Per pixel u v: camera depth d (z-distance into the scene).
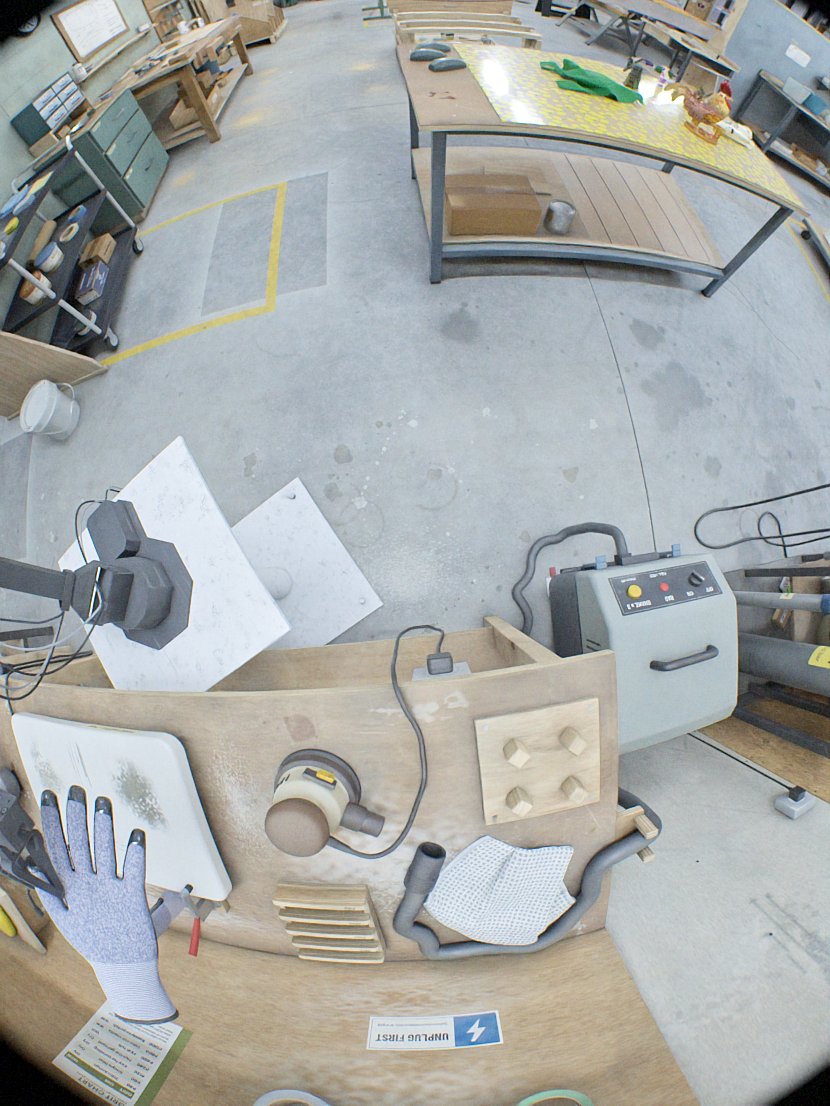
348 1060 0.224
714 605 0.821
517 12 1.902
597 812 0.495
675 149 0.686
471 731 0.504
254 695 0.507
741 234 1.549
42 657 1.132
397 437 1.428
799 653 0.842
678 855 0.623
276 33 1.638
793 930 0.255
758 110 1.294
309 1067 0.197
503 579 1.396
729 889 0.450
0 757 0.480
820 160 1.326
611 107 0.699
